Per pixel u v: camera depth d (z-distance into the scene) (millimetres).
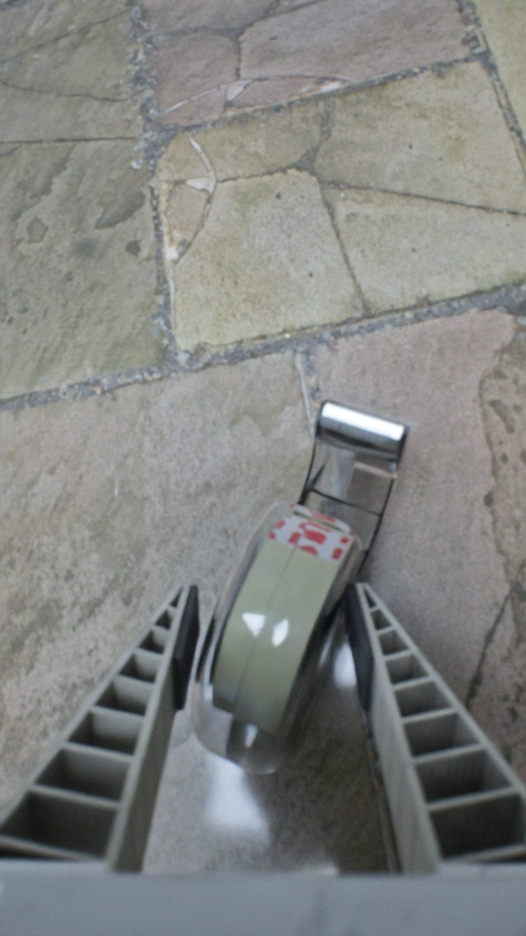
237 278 248
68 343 254
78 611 223
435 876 59
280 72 272
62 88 292
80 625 222
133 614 220
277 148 261
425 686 122
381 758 122
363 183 250
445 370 223
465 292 230
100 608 222
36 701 218
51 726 214
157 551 224
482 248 233
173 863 196
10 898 56
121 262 260
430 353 226
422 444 218
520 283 227
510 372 219
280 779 197
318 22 276
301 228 249
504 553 204
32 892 57
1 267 270
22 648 223
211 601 216
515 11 259
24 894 56
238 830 196
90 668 217
